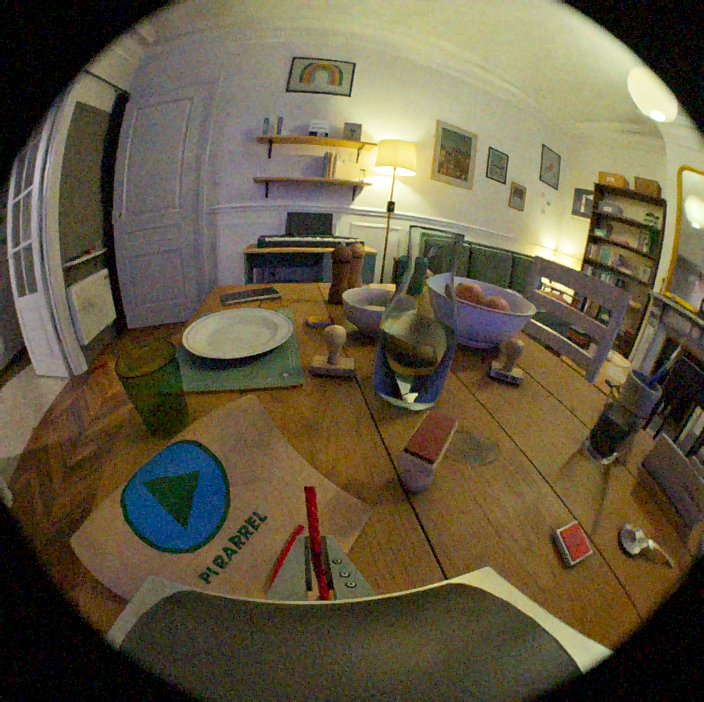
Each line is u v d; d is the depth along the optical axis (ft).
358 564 0.505
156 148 4.175
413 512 0.661
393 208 6.485
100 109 1.964
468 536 0.579
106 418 3.152
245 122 4.846
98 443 2.638
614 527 0.477
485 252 7.532
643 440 0.843
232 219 6.148
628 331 5.995
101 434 2.817
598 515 0.548
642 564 0.274
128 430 0.710
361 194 6.798
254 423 0.616
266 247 5.742
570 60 2.275
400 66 4.795
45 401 2.669
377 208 7.117
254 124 4.959
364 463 0.815
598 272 7.051
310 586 0.203
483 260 7.604
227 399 0.995
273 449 0.655
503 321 1.379
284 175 5.975
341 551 0.268
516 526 0.590
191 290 6.667
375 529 0.604
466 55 4.191
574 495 0.655
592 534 0.488
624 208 5.632
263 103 4.680
